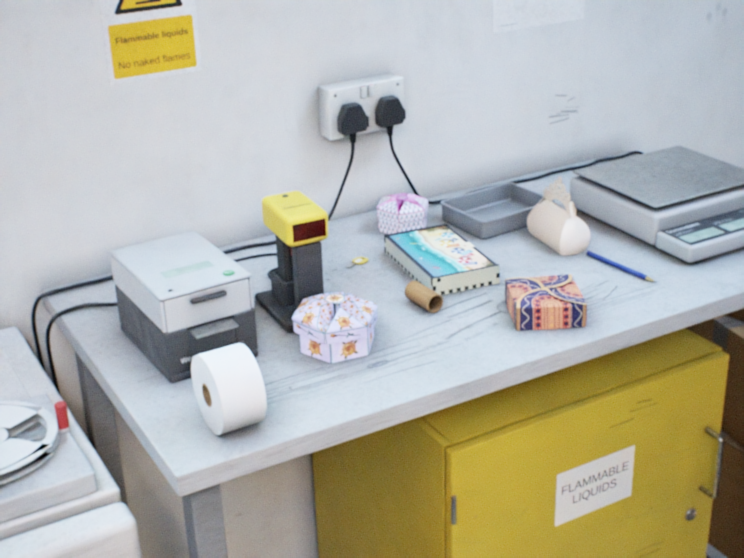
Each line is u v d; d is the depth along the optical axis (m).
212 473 1.320
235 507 2.132
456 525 1.705
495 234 1.906
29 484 1.325
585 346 1.561
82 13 1.664
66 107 1.702
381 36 1.930
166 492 2.041
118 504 1.341
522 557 1.809
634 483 1.886
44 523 1.328
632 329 1.597
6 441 1.369
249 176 1.898
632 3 2.182
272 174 1.919
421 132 2.042
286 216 1.558
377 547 1.967
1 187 1.695
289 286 1.649
